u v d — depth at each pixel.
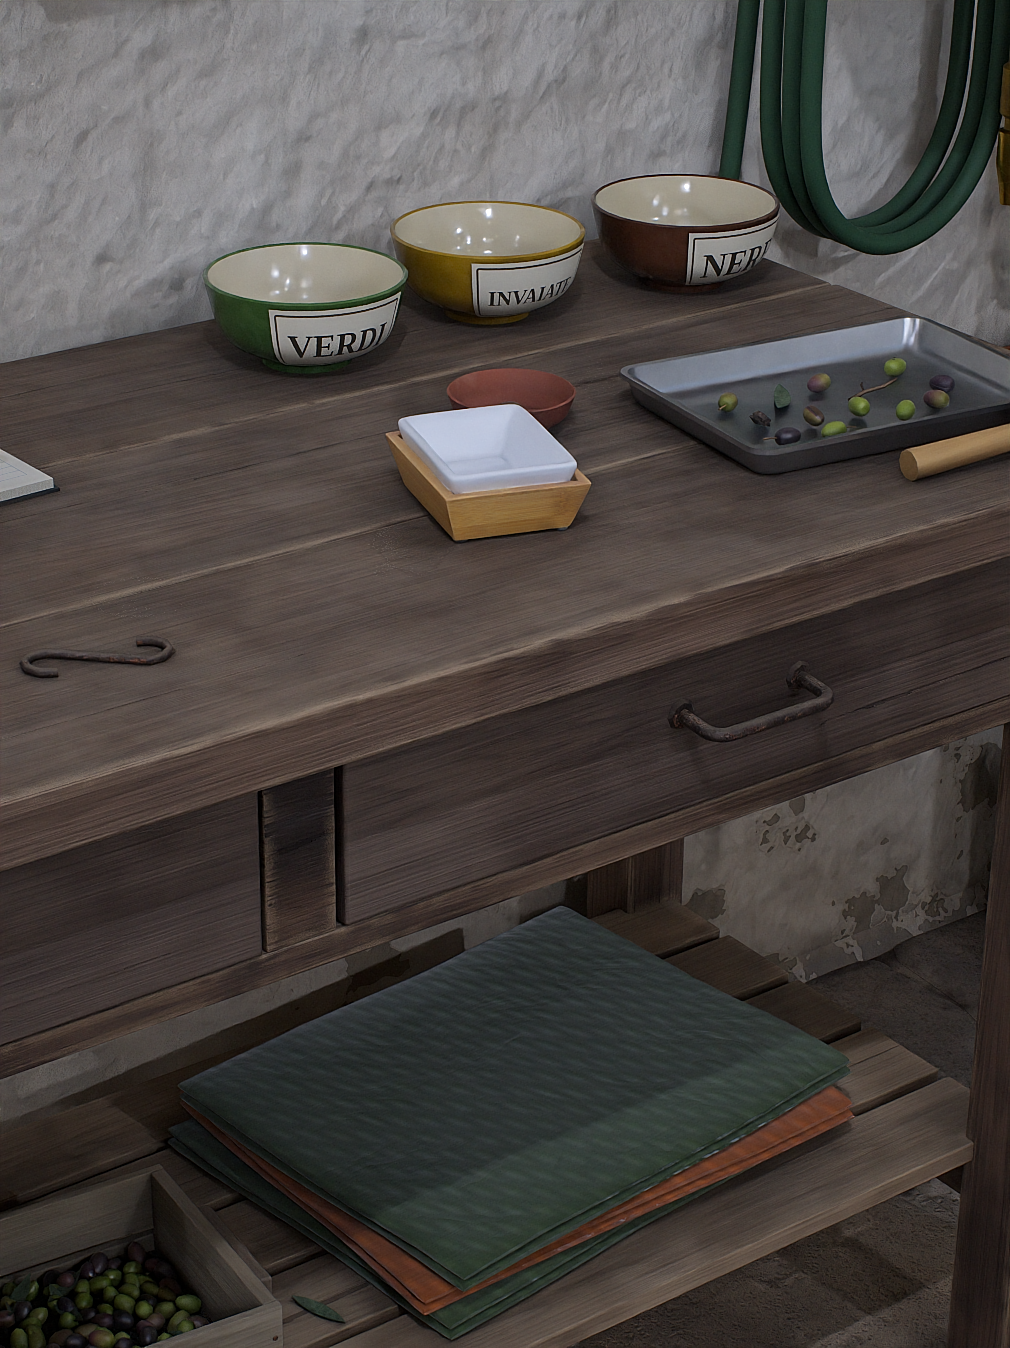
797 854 2.933
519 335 2.248
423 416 1.947
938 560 1.934
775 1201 2.269
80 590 1.806
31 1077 2.454
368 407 2.102
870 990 2.971
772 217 2.322
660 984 2.446
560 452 1.894
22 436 2.042
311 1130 2.247
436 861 1.818
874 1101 2.403
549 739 1.839
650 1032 2.377
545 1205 2.164
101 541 1.876
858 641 1.979
